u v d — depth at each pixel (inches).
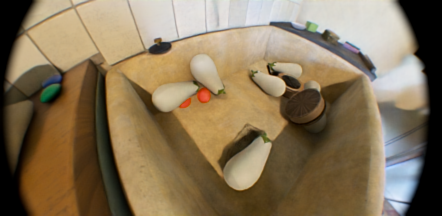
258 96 16.59
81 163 2.53
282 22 20.72
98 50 6.85
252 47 18.45
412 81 8.84
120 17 6.44
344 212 3.12
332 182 5.34
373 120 5.37
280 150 11.64
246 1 12.61
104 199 2.57
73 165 2.19
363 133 5.39
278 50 19.80
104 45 6.94
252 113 14.66
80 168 2.38
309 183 7.46
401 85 11.18
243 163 8.13
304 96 12.26
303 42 15.41
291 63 17.72
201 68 11.34
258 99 16.22
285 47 18.36
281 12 18.75
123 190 3.51
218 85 13.98
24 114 2.38
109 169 3.78
